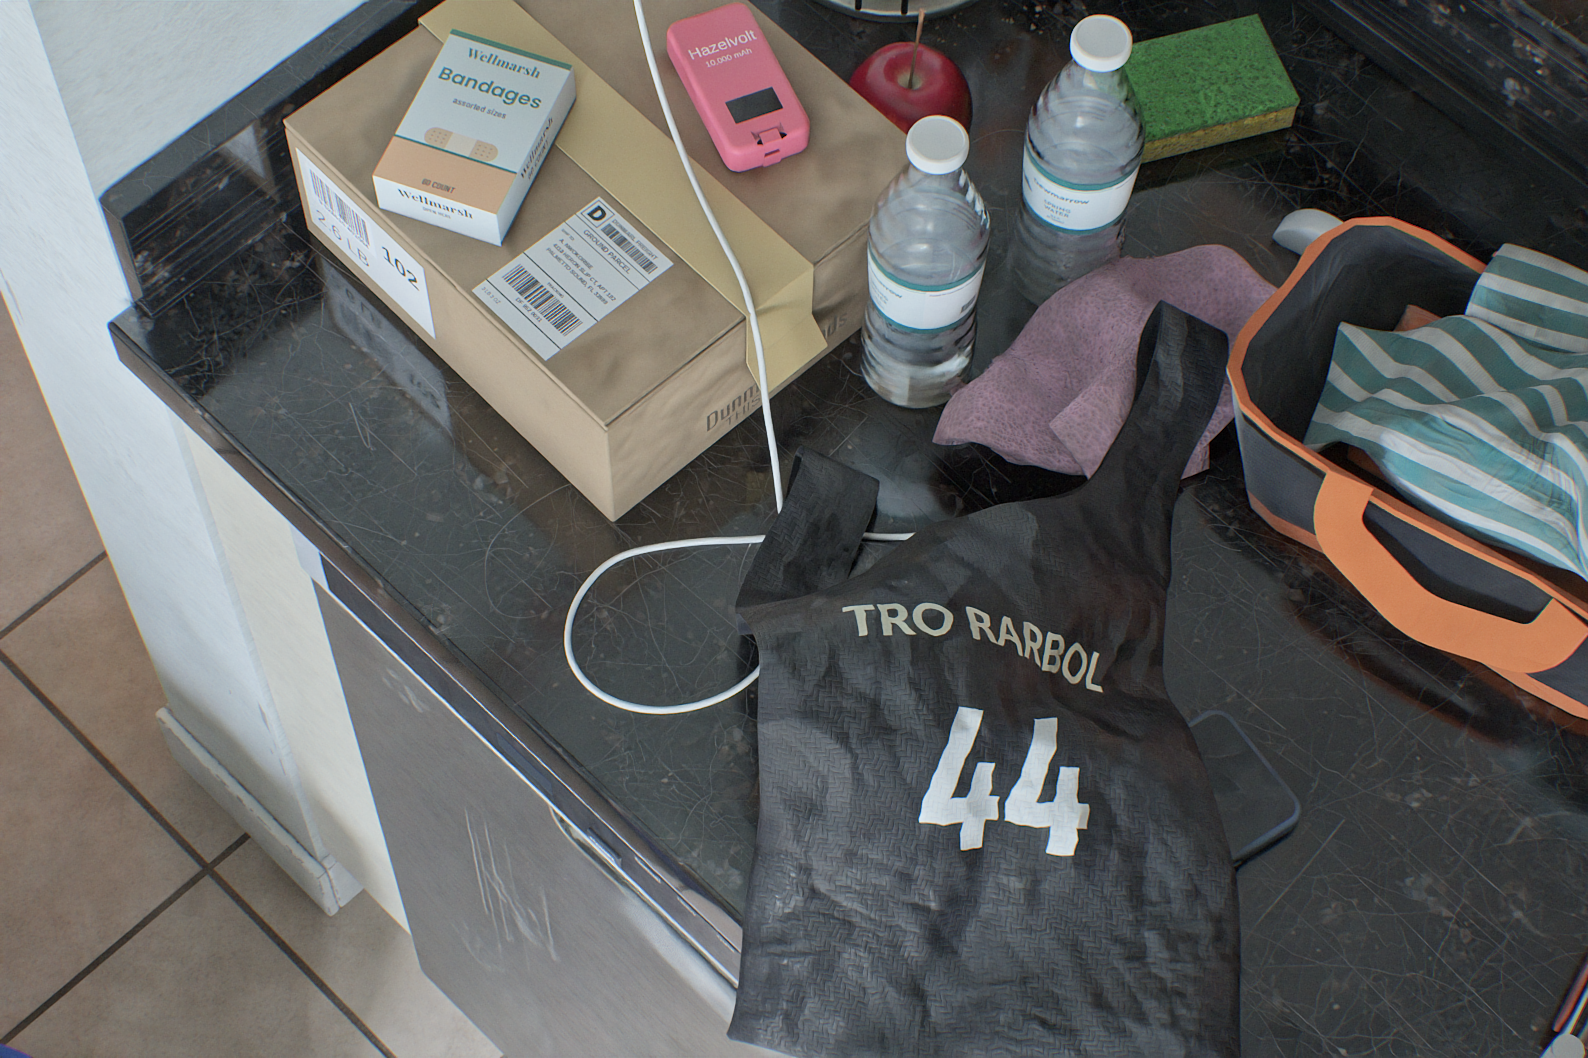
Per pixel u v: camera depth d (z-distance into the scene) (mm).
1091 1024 1390
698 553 1542
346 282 1626
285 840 2350
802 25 1721
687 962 1618
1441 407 1487
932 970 1411
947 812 1388
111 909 2413
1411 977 1427
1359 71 1707
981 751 1389
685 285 1503
